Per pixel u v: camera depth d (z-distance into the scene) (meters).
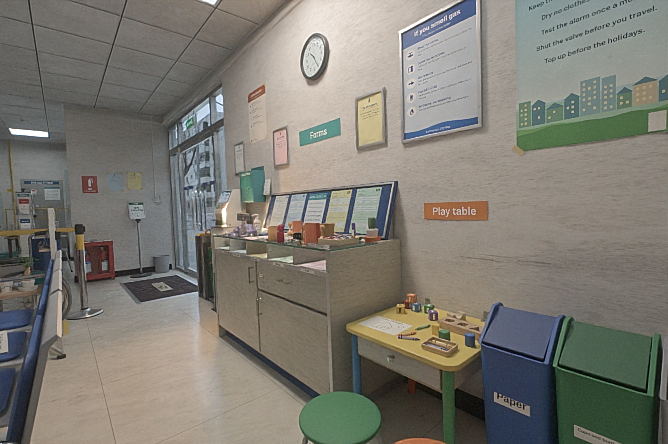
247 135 3.291
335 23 2.193
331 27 2.226
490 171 1.460
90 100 4.784
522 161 1.357
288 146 2.708
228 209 3.168
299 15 2.501
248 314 2.208
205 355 2.334
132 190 5.502
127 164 5.449
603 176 1.158
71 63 3.600
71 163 4.968
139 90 4.461
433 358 1.149
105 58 3.512
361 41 2.019
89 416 1.673
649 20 1.047
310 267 1.639
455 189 1.594
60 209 7.497
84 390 1.923
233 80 3.474
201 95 4.280
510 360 1.047
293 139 2.657
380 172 1.959
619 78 1.110
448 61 1.579
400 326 1.458
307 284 1.648
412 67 1.738
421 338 1.323
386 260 1.775
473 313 1.558
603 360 0.901
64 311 2.919
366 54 1.993
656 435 0.928
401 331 1.401
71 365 2.249
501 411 1.084
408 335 1.358
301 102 2.543
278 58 2.765
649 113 1.059
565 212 1.251
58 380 2.050
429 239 1.723
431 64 1.650
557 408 0.969
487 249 1.490
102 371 2.148
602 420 0.874
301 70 2.462
